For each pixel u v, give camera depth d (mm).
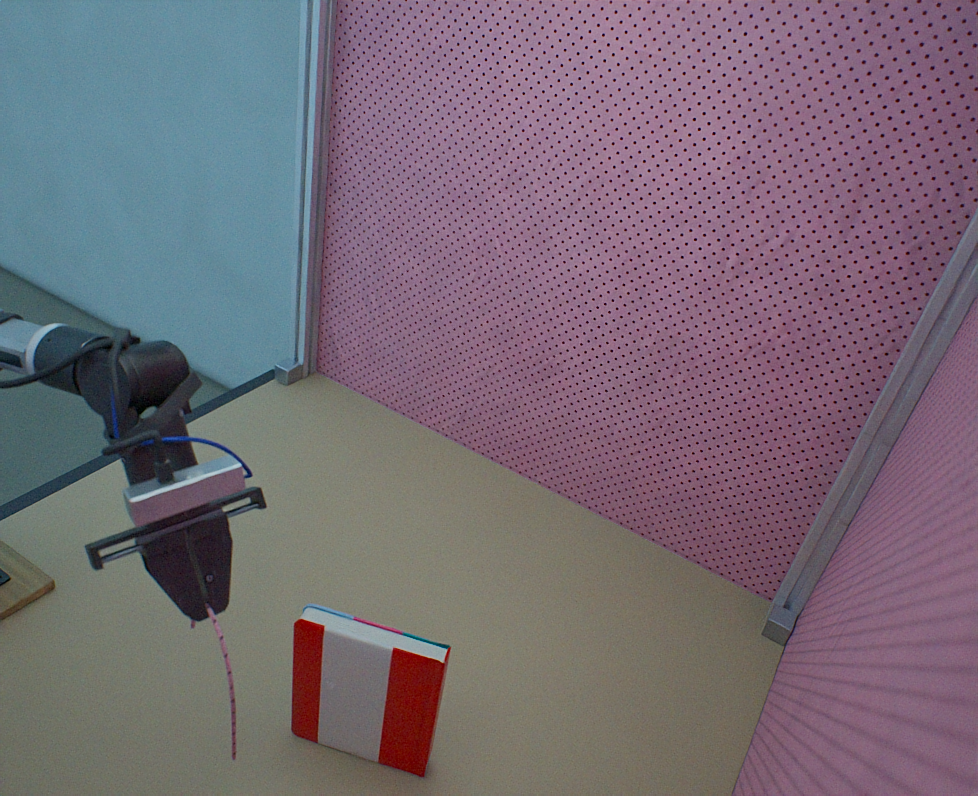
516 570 1216
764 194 1010
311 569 1150
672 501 1269
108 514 1176
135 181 2801
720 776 975
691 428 1199
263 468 1320
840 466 1100
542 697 1029
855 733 481
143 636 1009
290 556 1165
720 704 1066
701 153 1031
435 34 1162
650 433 1240
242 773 881
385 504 1294
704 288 1101
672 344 1160
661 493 1274
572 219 1164
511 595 1170
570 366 1269
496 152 1186
